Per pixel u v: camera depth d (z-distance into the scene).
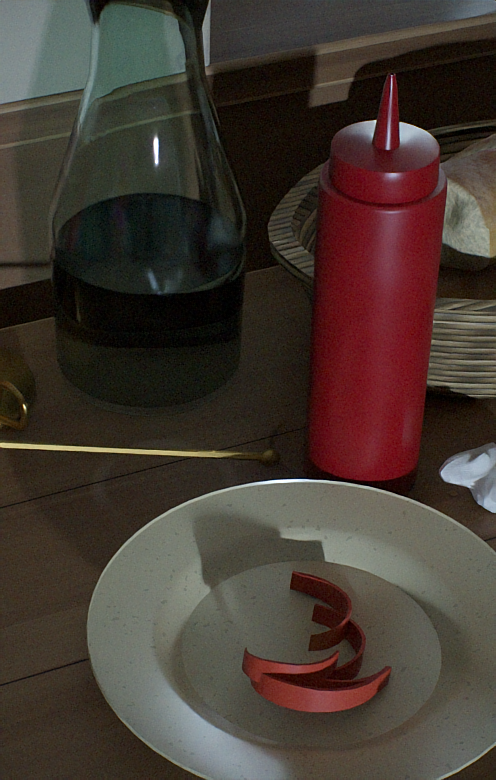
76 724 0.746
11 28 0.912
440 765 0.712
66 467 0.877
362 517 0.830
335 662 0.750
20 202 0.980
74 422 0.905
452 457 0.859
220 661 0.770
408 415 0.832
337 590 0.793
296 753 0.719
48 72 0.935
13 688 0.761
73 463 0.880
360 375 0.812
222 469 0.879
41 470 0.875
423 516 0.829
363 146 0.771
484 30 1.037
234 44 0.996
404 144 0.773
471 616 0.783
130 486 0.867
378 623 0.791
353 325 0.798
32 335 0.964
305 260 0.891
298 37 1.005
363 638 0.767
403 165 0.760
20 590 0.808
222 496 0.836
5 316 1.018
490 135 1.009
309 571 0.816
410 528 0.825
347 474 0.846
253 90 0.993
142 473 0.875
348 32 1.012
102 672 0.746
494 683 0.749
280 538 0.823
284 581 0.810
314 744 0.735
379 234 0.768
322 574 0.815
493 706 0.738
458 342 0.884
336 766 0.713
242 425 0.907
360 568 0.818
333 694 0.730
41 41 0.923
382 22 1.023
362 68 1.016
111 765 0.729
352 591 0.806
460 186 0.895
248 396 0.926
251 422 0.909
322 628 0.787
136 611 0.778
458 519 0.855
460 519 0.855
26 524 0.844
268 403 0.922
